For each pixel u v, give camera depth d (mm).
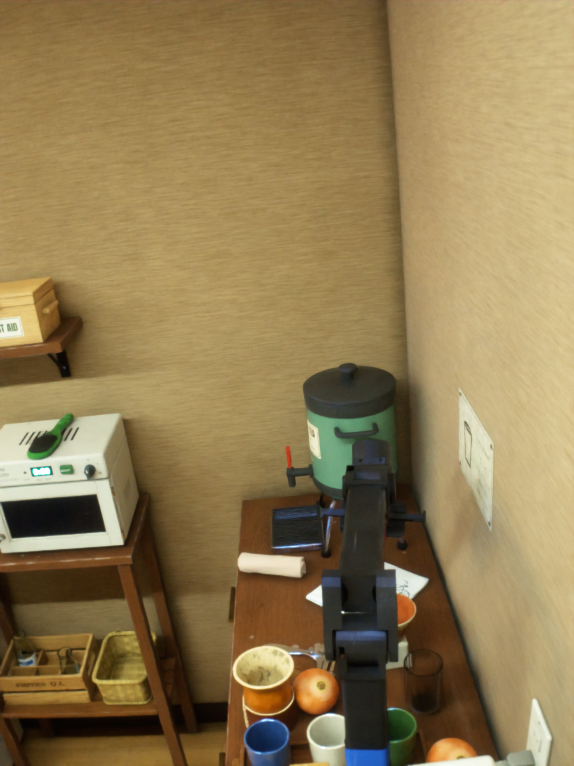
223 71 1499
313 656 1329
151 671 1788
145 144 1556
